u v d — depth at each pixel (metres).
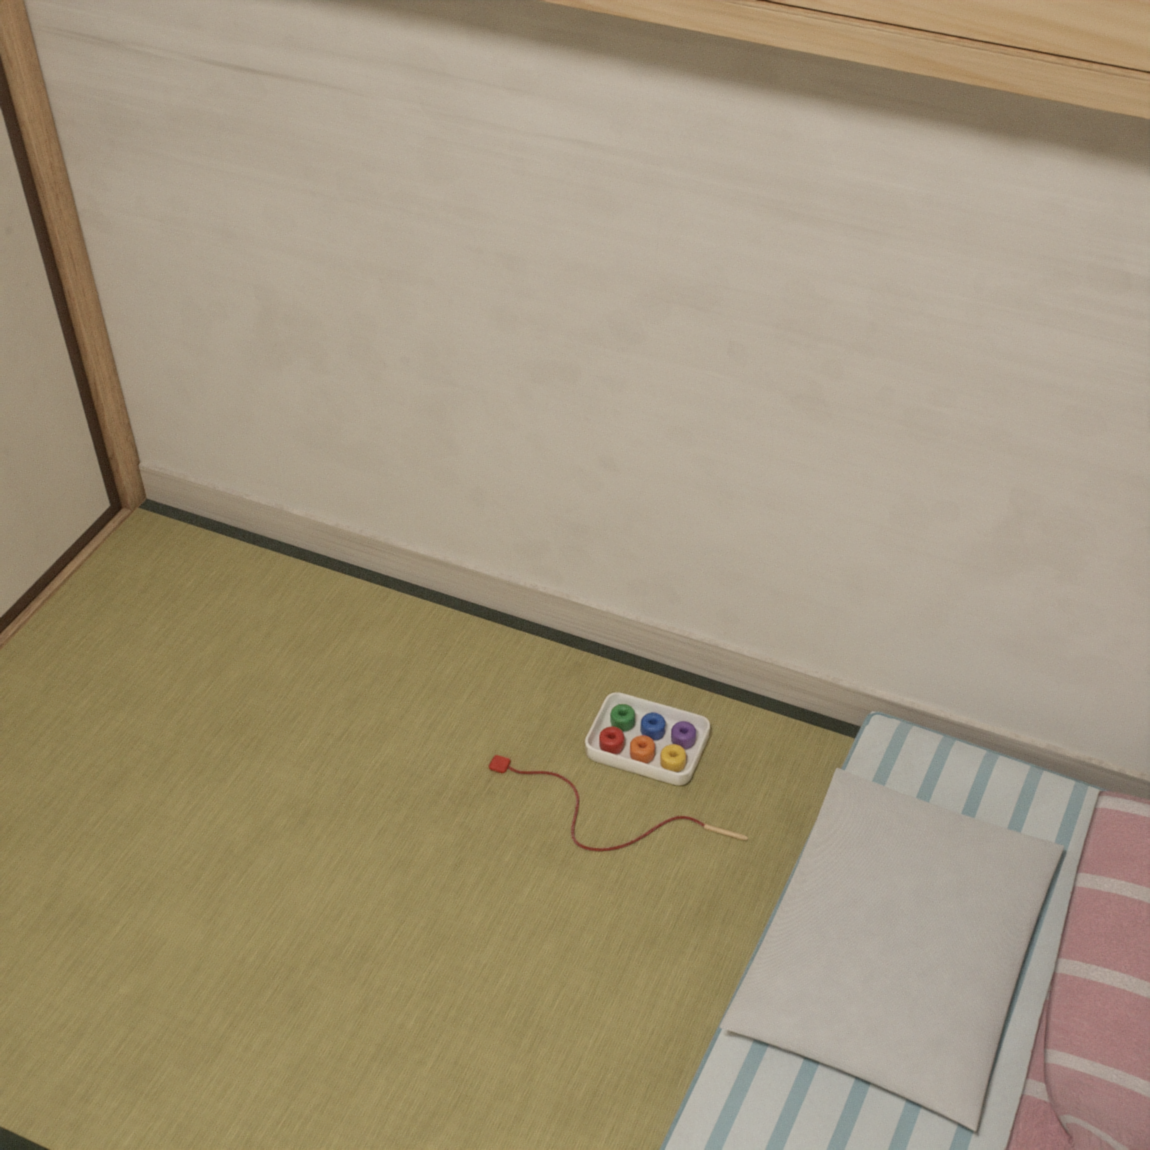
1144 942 1.601
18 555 2.039
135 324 2.025
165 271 1.940
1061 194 1.405
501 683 1.990
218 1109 1.588
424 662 2.015
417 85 1.612
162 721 1.948
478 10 1.527
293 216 1.796
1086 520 1.617
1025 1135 1.472
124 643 2.041
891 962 1.548
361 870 1.791
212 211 1.843
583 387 1.782
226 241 1.865
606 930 1.734
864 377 1.617
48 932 1.735
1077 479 1.590
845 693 1.911
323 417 1.992
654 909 1.753
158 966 1.704
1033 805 1.751
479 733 1.932
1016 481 1.622
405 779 1.883
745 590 1.882
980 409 1.584
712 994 1.678
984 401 1.576
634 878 1.782
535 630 2.054
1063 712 1.799
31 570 2.072
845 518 1.747
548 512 1.935
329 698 1.973
